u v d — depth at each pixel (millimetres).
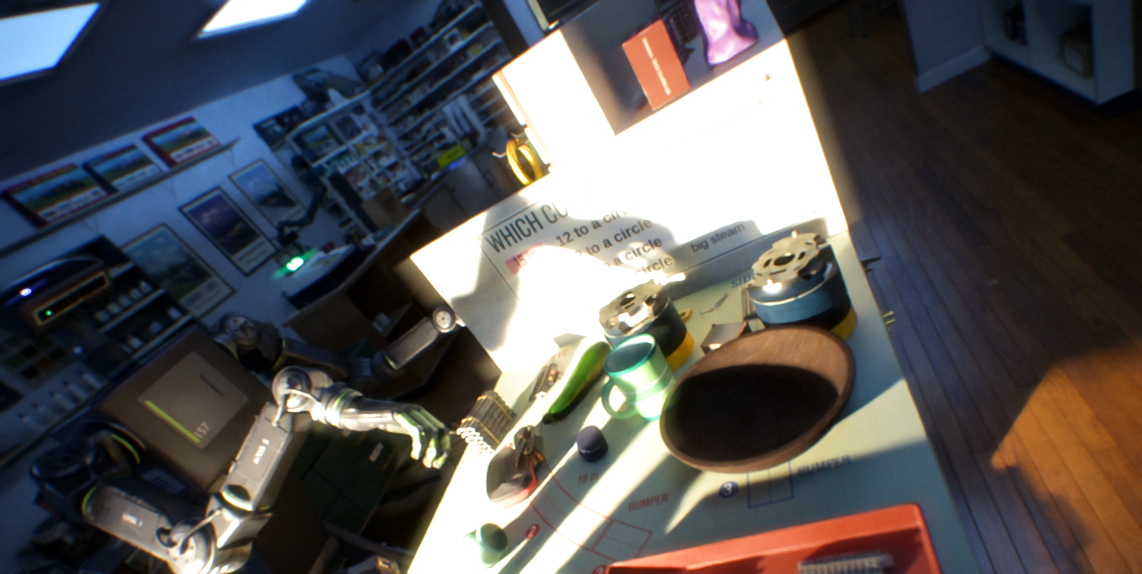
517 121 7899
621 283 1147
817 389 713
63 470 907
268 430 830
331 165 6483
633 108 1077
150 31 3439
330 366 1416
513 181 6116
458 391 3765
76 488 893
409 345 1478
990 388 1625
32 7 2463
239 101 5967
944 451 1557
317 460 1978
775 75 866
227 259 5329
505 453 999
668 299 935
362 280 3992
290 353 1345
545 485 916
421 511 2854
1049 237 1939
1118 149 2080
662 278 1125
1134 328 1522
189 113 5429
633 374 825
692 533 681
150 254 4736
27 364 3832
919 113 3179
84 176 4401
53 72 3066
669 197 1016
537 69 929
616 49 1178
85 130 4175
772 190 979
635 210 1042
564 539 796
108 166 4589
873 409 673
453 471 2687
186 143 5205
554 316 1225
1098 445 1350
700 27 934
